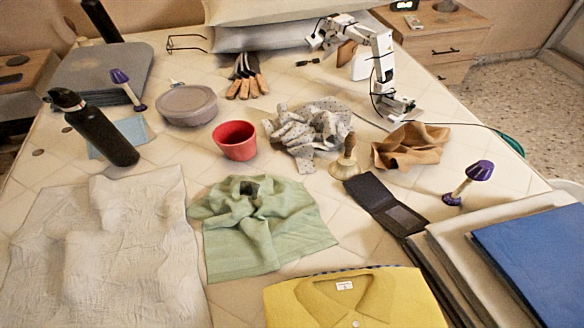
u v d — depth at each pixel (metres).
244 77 1.012
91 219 0.673
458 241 0.496
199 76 1.067
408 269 0.485
